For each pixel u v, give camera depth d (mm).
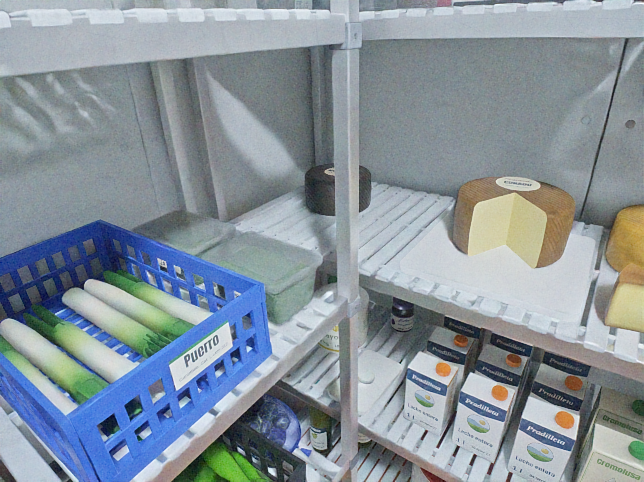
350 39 520
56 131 689
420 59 1012
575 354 597
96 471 386
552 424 763
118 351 590
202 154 922
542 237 693
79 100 706
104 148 762
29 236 694
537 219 702
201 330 457
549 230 686
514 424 955
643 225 688
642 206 758
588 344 579
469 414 856
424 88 1035
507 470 855
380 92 1110
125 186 815
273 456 869
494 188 784
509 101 932
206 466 842
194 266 599
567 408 837
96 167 759
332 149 1279
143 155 830
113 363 519
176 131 829
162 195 889
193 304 652
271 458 868
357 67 552
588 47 807
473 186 798
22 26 250
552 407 797
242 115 1017
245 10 386
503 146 978
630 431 776
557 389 836
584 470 742
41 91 656
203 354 468
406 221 961
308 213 1026
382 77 1089
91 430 371
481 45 920
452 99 1005
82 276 787
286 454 760
